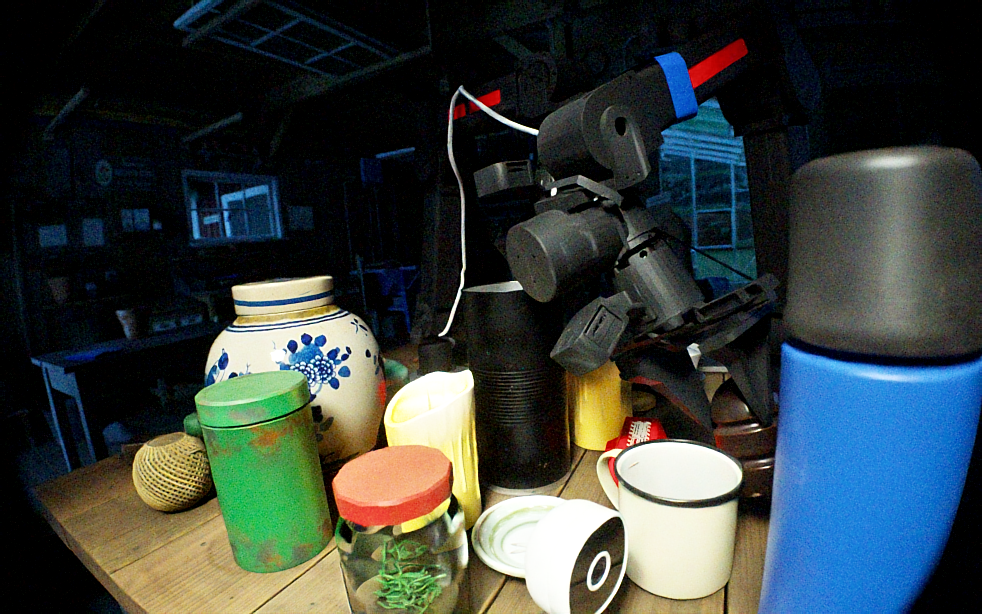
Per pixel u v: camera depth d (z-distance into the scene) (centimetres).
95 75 302.0
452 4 321.7
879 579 13.3
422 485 24.5
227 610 28.5
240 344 43.1
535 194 46.3
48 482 46.1
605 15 296.2
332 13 225.1
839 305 13.8
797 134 41.8
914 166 11.6
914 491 12.5
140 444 52.3
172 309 332.0
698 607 26.7
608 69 302.3
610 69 301.8
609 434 49.2
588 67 47.8
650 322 32.9
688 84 34.0
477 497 38.5
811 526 15.2
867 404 13.2
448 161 65.7
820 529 14.8
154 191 360.6
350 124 570.3
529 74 46.5
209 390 34.3
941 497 12.3
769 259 46.2
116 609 116.6
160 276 367.9
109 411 295.9
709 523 26.3
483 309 40.3
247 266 447.6
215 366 43.3
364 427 48.3
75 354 129.9
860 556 13.7
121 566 32.4
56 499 42.3
